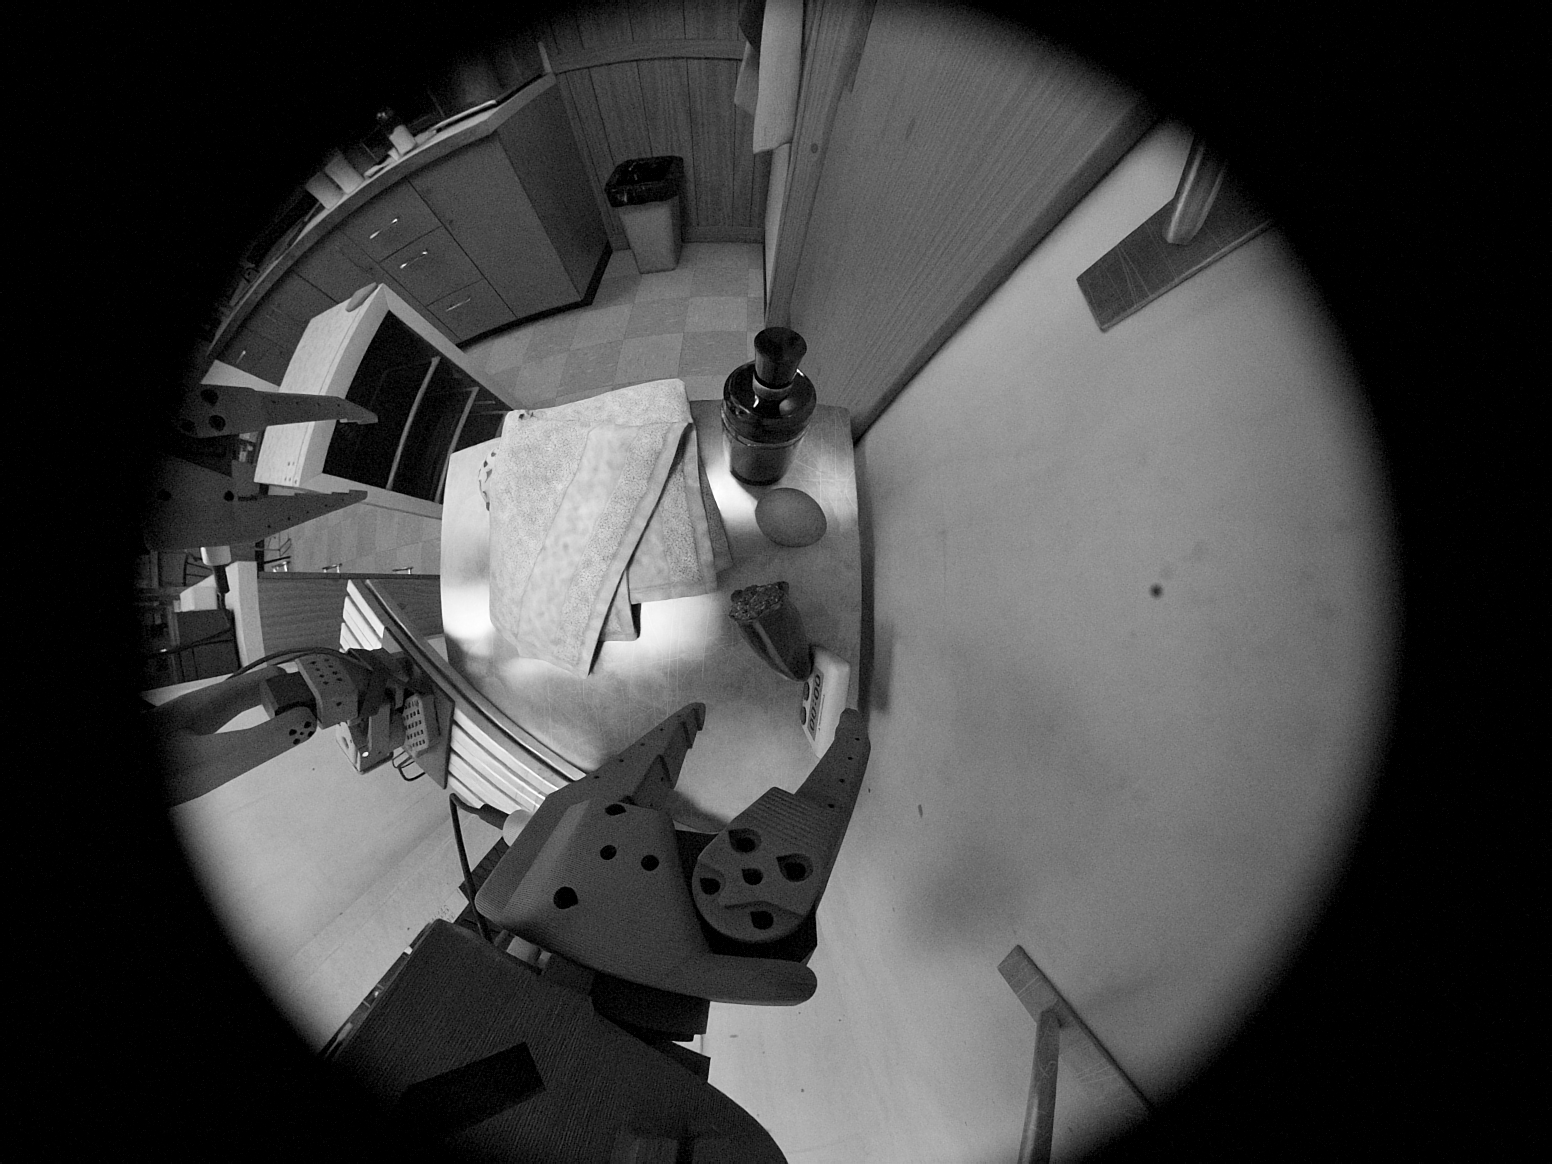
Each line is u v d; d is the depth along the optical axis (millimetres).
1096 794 54
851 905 257
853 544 240
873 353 179
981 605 130
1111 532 57
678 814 240
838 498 236
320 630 223
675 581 207
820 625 242
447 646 196
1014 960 52
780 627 194
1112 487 53
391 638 144
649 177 442
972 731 131
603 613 194
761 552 232
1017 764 96
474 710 187
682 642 229
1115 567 57
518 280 532
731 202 656
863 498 272
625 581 198
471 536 194
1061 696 79
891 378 164
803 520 192
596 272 782
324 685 58
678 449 190
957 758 140
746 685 238
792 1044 148
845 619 244
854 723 95
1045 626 89
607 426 170
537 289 618
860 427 237
